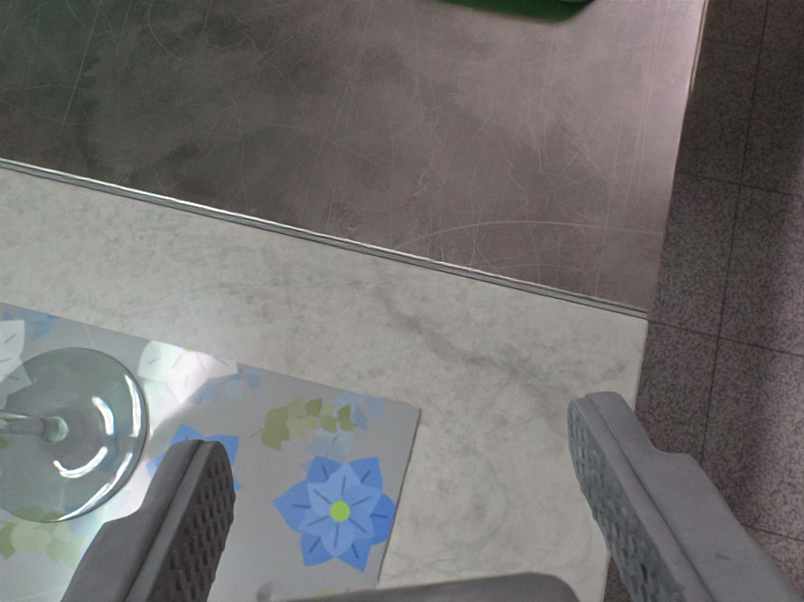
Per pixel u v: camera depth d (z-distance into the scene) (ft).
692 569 0.309
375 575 0.874
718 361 3.889
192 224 1.028
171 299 0.995
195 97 1.091
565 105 1.062
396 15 1.121
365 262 1.001
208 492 0.431
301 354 0.965
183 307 0.991
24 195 1.052
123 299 0.998
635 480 0.372
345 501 0.901
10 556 0.898
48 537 0.903
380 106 1.074
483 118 1.061
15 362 0.972
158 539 0.371
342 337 0.970
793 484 3.688
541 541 0.883
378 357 0.960
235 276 1.002
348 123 1.067
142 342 0.974
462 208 1.019
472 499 0.901
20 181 1.059
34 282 1.011
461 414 0.933
